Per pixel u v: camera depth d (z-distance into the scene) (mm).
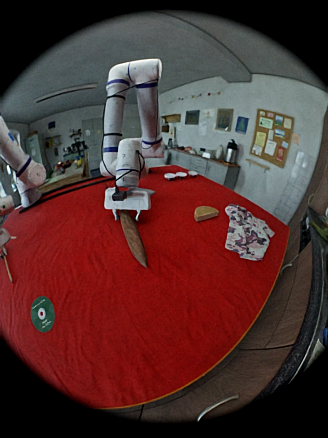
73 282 254
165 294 274
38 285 198
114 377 79
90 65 578
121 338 169
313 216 447
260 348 145
